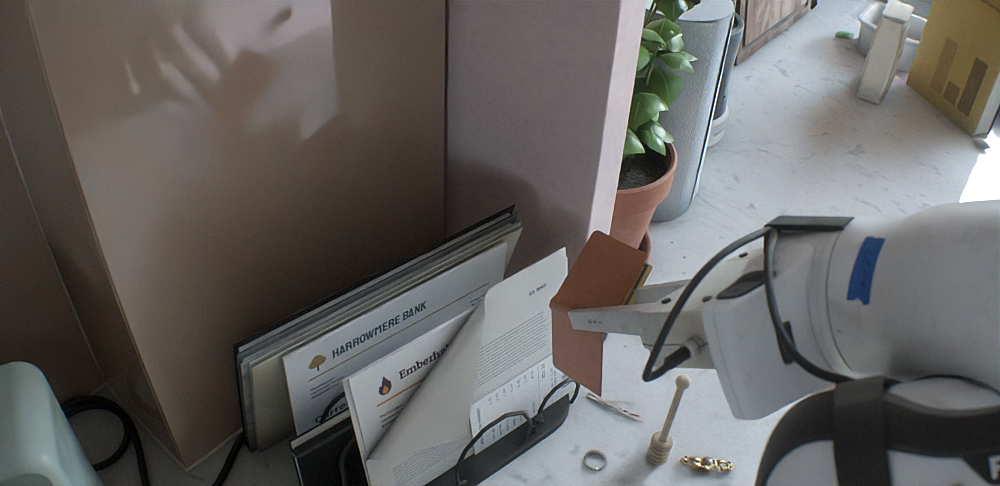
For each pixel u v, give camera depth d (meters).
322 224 0.664
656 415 0.737
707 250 0.919
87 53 0.423
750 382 0.386
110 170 0.472
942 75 1.197
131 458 0.663
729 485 0.680
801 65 1.296
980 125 1.156
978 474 0.246
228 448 0.681
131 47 0.445
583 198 0.679
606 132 0.633
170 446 0.656
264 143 0.571
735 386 0.390
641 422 0.730
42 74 0.414
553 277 0.660
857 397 0.295
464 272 0.654
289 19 0.535
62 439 0.483
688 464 0.690
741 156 1.072
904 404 0.283
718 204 0.986
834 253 0.387
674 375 0.774
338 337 0.591
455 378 0.610
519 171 0.713
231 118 0.535
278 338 0.567
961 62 1.152
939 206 0.361
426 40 0.662
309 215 0.646
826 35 1.401
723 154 1.072
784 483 0.301
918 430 0.268
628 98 0.637
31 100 0.452
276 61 0.544
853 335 0.376
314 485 0.616
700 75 0.827
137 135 0.478
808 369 0.342
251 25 0.511
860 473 0.273
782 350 0.390
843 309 0.377
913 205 1.013
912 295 0.343
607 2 0.564
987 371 0.328
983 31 1.095
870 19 1.376
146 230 0.517
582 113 0.633
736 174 1.038
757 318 0.386
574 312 0.590
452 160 0.766
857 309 0.372
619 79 0.610
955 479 0.253
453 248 0.649
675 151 0.812
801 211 0.986
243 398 0.602
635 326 0.531
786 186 1.025
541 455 0.698
